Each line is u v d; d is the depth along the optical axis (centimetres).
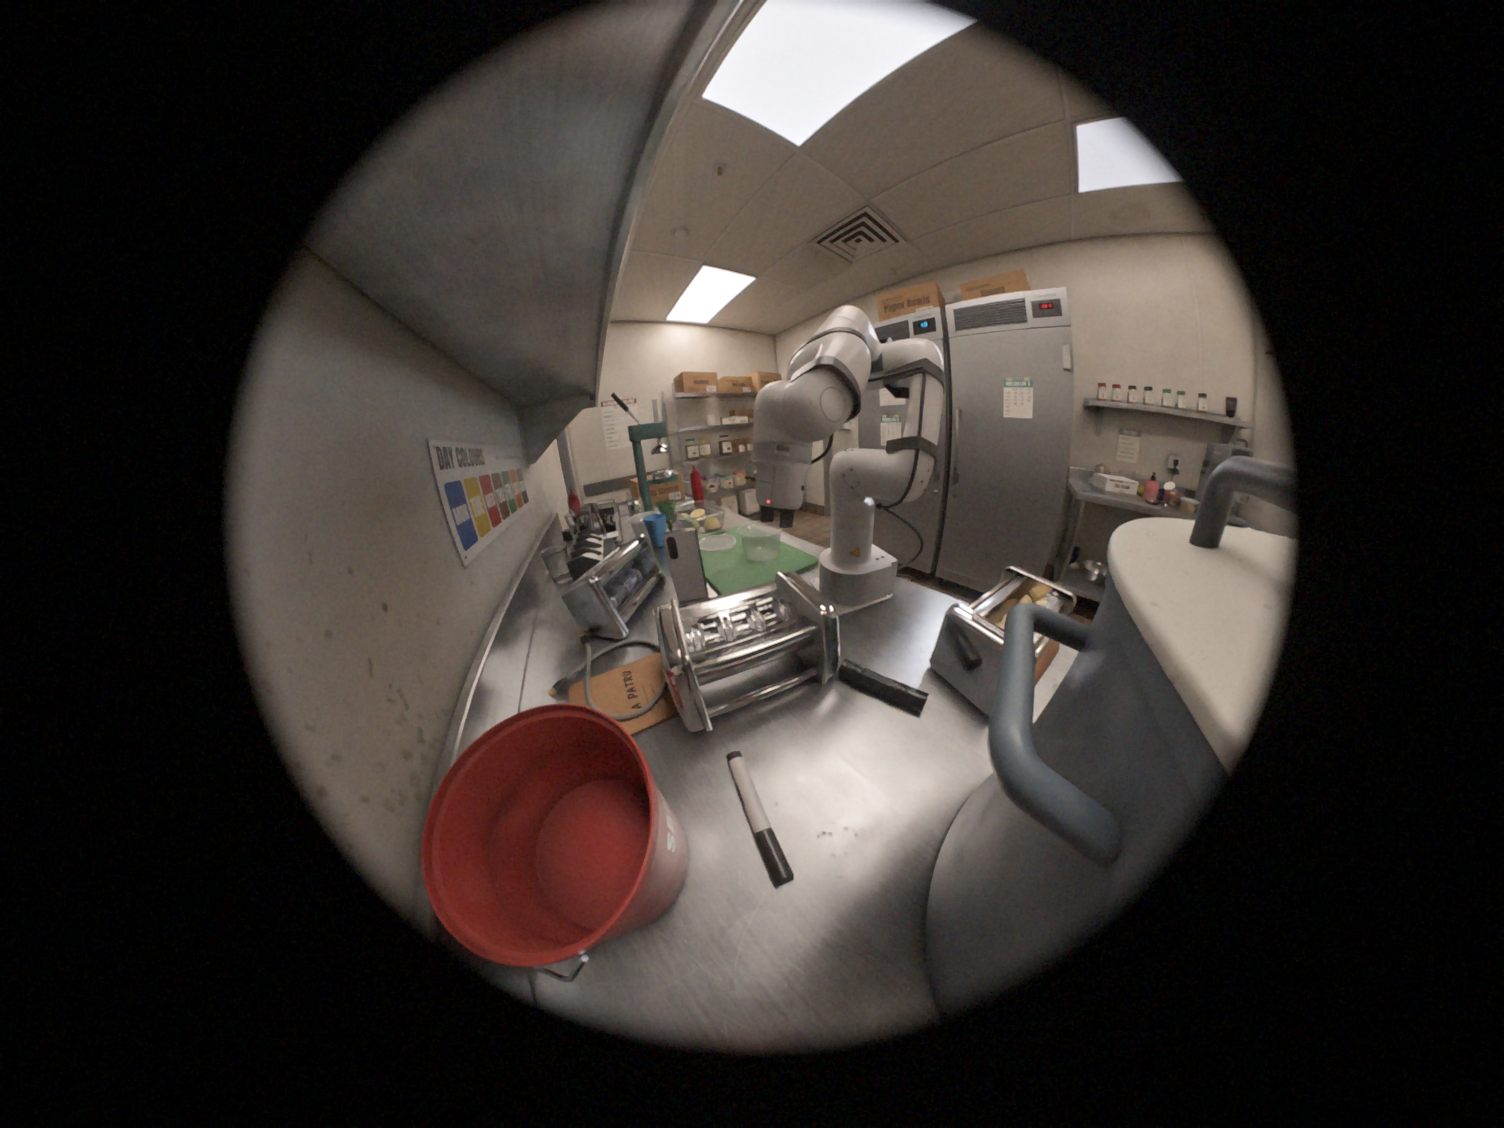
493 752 10.5
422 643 13.7
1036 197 48.1
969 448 135.8
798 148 61.5
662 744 23.3
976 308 106.5
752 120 45.5
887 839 12.1
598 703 27.6
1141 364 60.3
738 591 37.4
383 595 10.3
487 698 18.7
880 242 134.5
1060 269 80.2
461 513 28.0
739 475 331.0
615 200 12.2
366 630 7.4
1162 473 64.6
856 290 217.7
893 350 34.4
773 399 28.3
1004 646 8.5
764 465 31.9
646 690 30.5
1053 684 19.9
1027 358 91.1
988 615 24.7
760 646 26.4
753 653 25.8
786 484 30.4
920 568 184.7
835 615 29.7
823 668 29.6
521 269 15.8
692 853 12.4
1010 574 30.6
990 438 123.1
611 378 249.8
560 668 33.1
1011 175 43.3
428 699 11.4
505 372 39.4
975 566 147.0
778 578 38.3
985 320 102.9
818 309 269.0
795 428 27.1
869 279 193.4
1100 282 61.4
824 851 12.2
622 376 256.3
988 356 108.7
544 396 66.6
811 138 55.0
